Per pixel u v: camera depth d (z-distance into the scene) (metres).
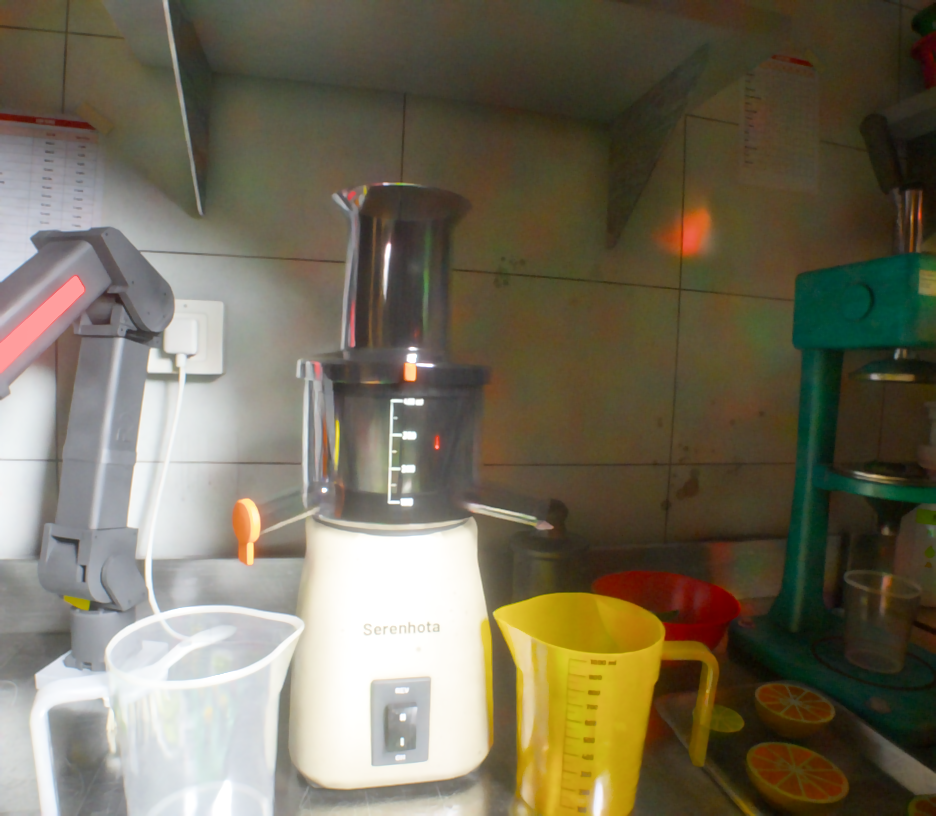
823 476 0.668
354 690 0.416
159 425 0.688
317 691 0.419
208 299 0.691
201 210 0.664
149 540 0.646
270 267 0.704
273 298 0.707
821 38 0.848
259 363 0.709
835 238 0.876
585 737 0.389
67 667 0.549
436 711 0.429
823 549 0.693
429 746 0.428
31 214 0.641
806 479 0.692
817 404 0.680
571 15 0.542
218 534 0.712
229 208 0.688
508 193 0.760
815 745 0.490
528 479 0.793
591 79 0.666
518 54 0.620
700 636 0.600
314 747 0.419
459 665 0.434
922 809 0.369
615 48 0.596
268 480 0.721
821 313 0.659
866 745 0.476
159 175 0.668
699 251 0.825
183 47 0.542
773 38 0.557
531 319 0.779
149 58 0.640
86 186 0.651
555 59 0.626
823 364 0.675
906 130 0.860
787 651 0.634
